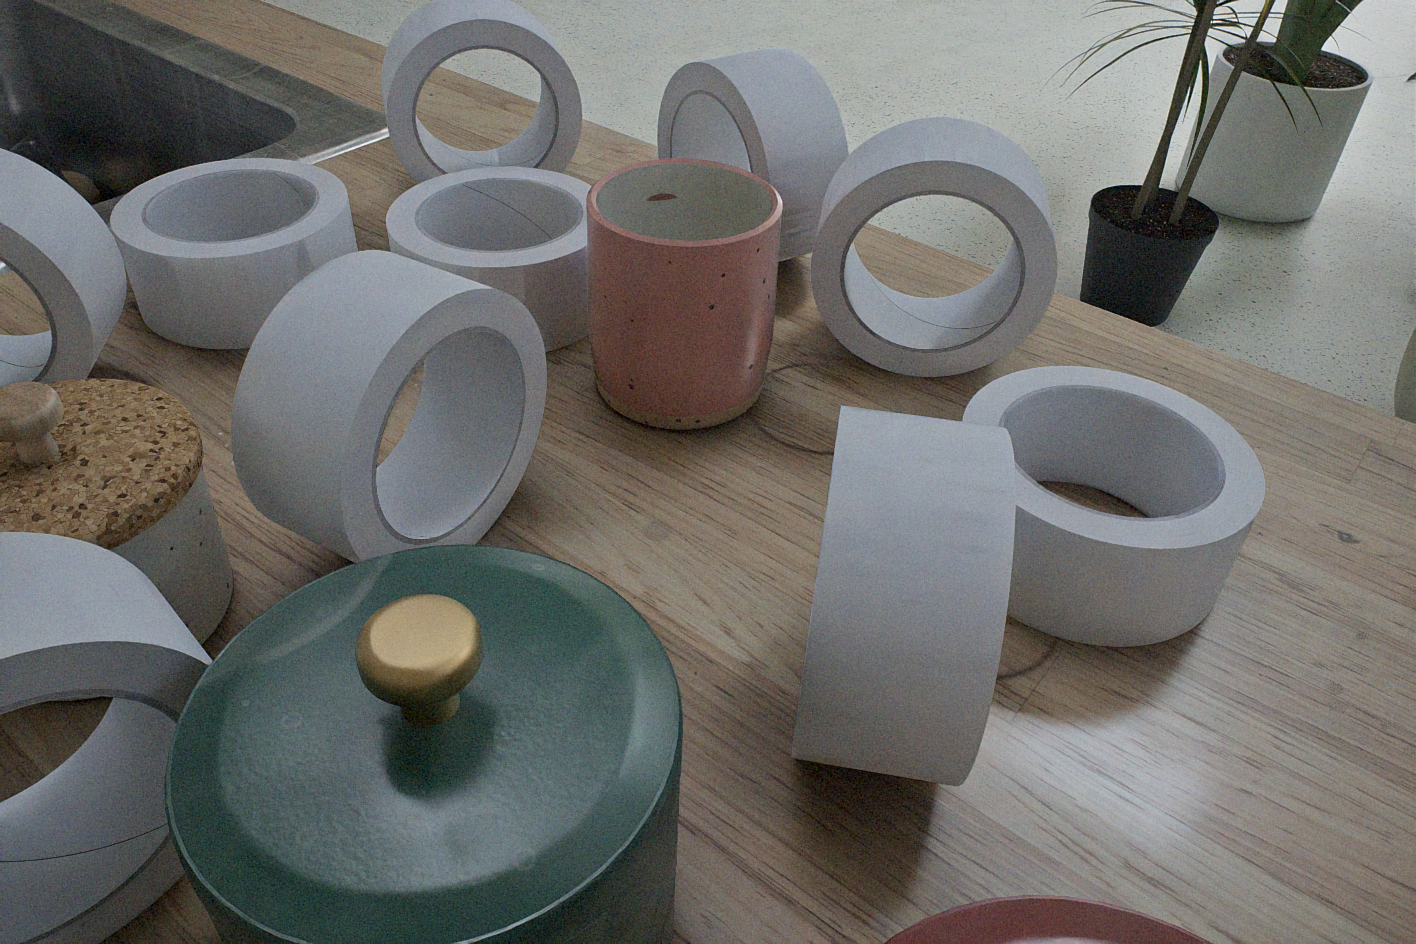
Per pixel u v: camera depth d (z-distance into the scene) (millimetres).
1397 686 376
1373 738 358
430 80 787
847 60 3554
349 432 329
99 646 245
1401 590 413
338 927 203
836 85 3371
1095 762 347
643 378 452
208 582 363
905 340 508
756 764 341
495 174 556
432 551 283
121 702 310
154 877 292
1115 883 314
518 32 574
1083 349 537
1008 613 394
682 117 570
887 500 283
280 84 764
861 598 276
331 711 239
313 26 870
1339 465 472
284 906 206
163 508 328
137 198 521
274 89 757
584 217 523
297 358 339
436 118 733
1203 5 2031
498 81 3294
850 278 506
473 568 275
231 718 237
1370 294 2462
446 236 554
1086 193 2825
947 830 326
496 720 238
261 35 849
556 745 234
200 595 359
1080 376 432
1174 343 545
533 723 238
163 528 333
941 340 507
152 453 338
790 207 527
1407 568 422
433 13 582
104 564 278
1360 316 2383
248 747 231
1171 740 354
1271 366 2213
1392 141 3180
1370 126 3266
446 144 648
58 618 246
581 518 427
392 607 231
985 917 210
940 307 530
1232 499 376
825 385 505
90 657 245
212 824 218
